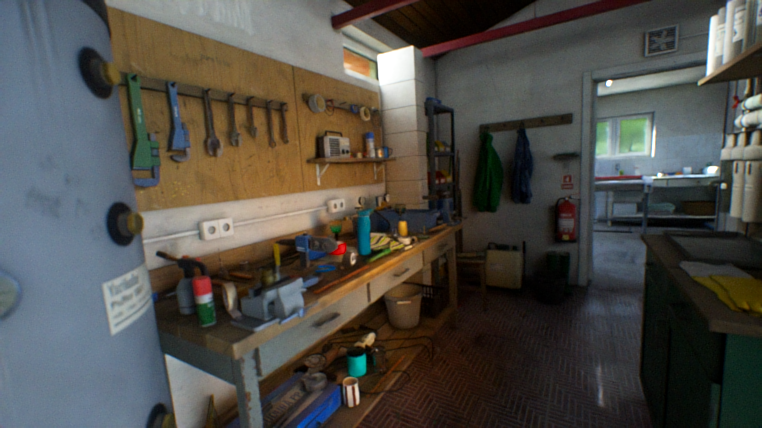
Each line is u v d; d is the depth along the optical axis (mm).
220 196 1597
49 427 579
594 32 3088
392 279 1728
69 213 613
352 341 2212
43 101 579
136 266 788
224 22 1619
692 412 1023
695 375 983
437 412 1805
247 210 1753
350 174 2494
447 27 3249
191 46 1464
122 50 1246
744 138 1318
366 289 1518
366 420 1780
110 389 678
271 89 1845
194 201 1490
